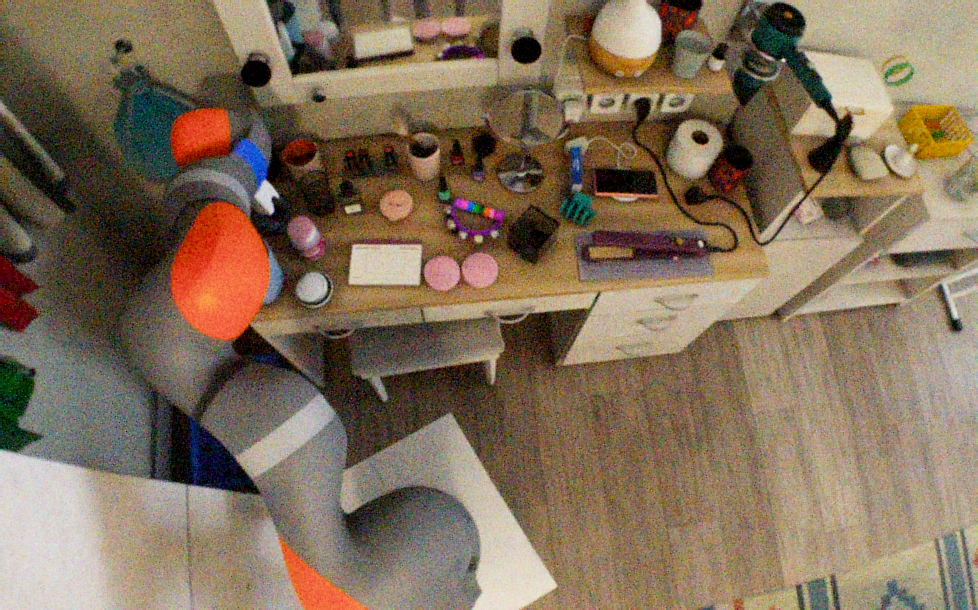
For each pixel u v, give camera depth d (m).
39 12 0.816
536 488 1.815
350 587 0.625
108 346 1.476
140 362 0.624
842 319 2.109
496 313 1.334
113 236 1.544
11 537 0.469
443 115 1.337
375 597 0.627
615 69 0.995
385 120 1.324
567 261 1.272
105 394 1.431
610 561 1.741
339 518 0.660
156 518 0.792
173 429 1.789
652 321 1.546
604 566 1.734
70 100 1.042
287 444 0.625
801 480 1.868
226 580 1.002
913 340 2.098
